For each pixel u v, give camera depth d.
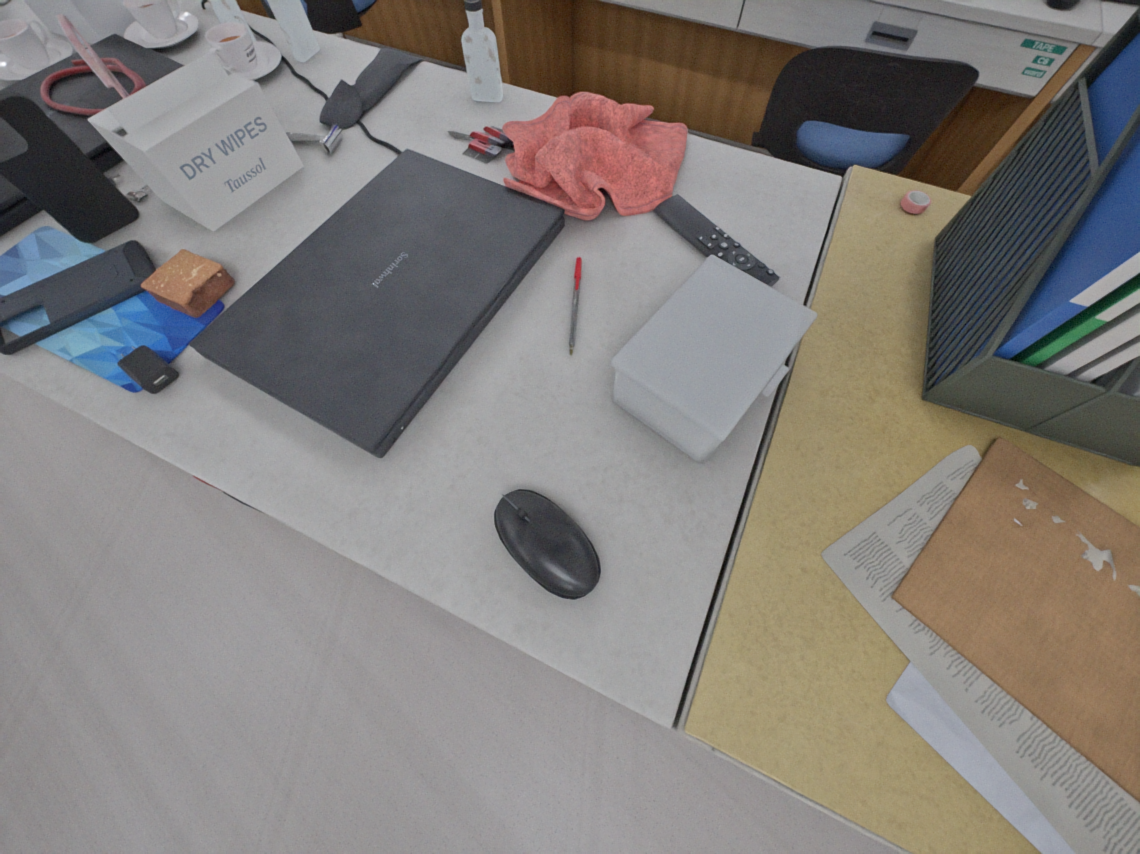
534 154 0.634
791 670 0.379
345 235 0.564
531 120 0.666
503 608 0.404
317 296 0.522
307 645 1.198
